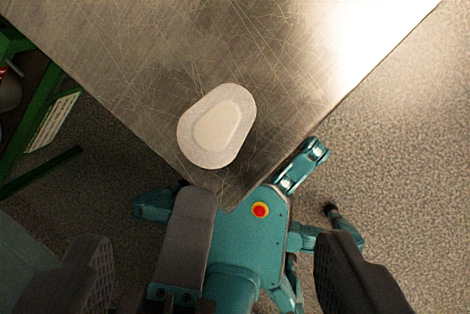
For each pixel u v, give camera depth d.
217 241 1.153
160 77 0.325
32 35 0.341
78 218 1.619
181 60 0.315
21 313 0.100
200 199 0.268
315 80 0.294
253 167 0.334
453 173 1.169
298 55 0.290
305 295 1.471
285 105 0.307
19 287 1.420
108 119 1.405
